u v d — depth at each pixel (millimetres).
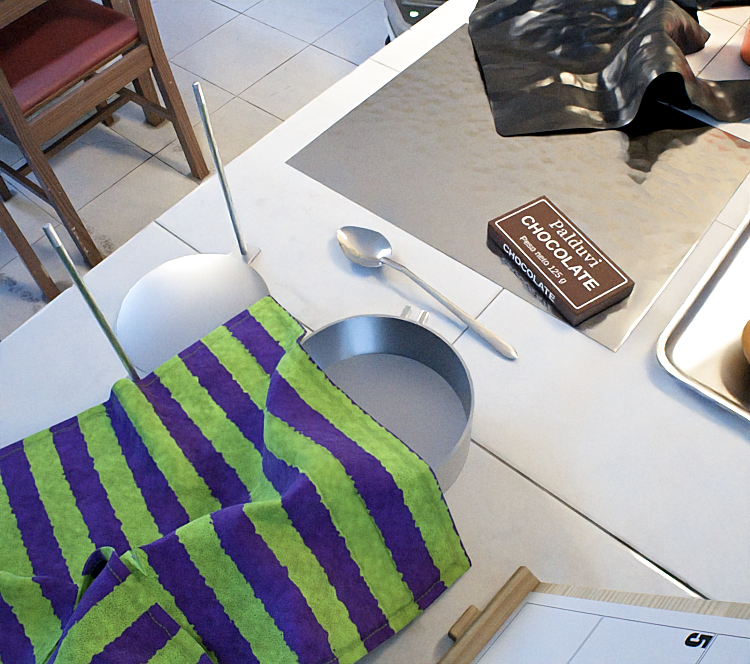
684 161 706
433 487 470
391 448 485
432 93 786
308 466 462
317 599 432
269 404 503
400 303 624
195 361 594
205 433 560
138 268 664
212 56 2402
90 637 415
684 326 589
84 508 528
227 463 544
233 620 434
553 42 809
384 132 752
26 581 484
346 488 462
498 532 504
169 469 533
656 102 759
